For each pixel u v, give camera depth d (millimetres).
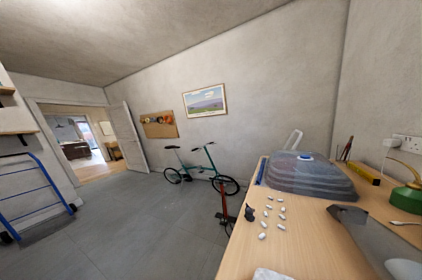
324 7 932
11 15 919
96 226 1259
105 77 2101
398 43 531
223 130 1649
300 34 1035
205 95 1582
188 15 1043
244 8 1021
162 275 797
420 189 339
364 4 729
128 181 2293
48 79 1942
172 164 2373
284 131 1327
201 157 1981
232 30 1239
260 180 608
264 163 834
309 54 1050
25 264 939
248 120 1459
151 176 2438
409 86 489
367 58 708
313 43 1019
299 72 1117
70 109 3261
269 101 1298
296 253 275
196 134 1874
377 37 639
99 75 2009
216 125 1671
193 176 2192
